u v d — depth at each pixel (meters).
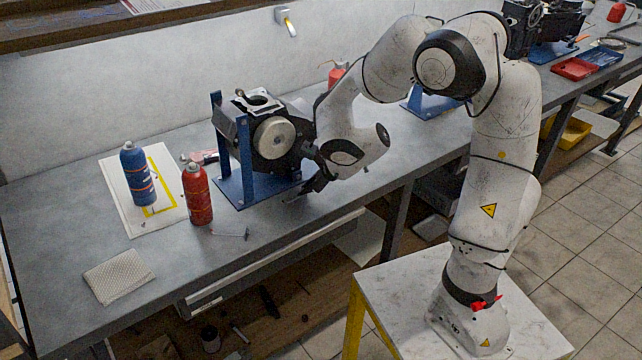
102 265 1.055
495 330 0.963
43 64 1.187
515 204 0.777
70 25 1.053
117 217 1.206
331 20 1.694
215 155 1.402
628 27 2.432
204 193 1.115
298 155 1.287
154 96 1.428
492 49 0.709
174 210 1.230
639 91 2.771
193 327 1.706
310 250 1.348
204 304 1.176
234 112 1.121
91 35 1.073
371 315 1.108
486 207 0.780
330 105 1.061
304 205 1.266
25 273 1.055
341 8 1.691
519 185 0.768
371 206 2.260
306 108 1.294
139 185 1.185
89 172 1.349
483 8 2.240
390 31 0.795
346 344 1.361
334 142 1.016
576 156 2.652
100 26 1.074
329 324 1.979
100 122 1.367
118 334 1.674
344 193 1.311
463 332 0.980
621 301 2.124
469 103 1.745
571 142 2.653
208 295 1.165
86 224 1.183
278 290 1.849
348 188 1.329
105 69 1.290
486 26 0.717
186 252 1.119
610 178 2.852
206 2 1.204
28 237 1.142
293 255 1.306
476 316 0.964
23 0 1.090
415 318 1.062
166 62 1.389
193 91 1.503
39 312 0.976
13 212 1.209
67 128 1.317
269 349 1.646
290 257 1.302
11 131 1.230
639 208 2.639
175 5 1.179
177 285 1.042
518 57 1.848
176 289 1.036
